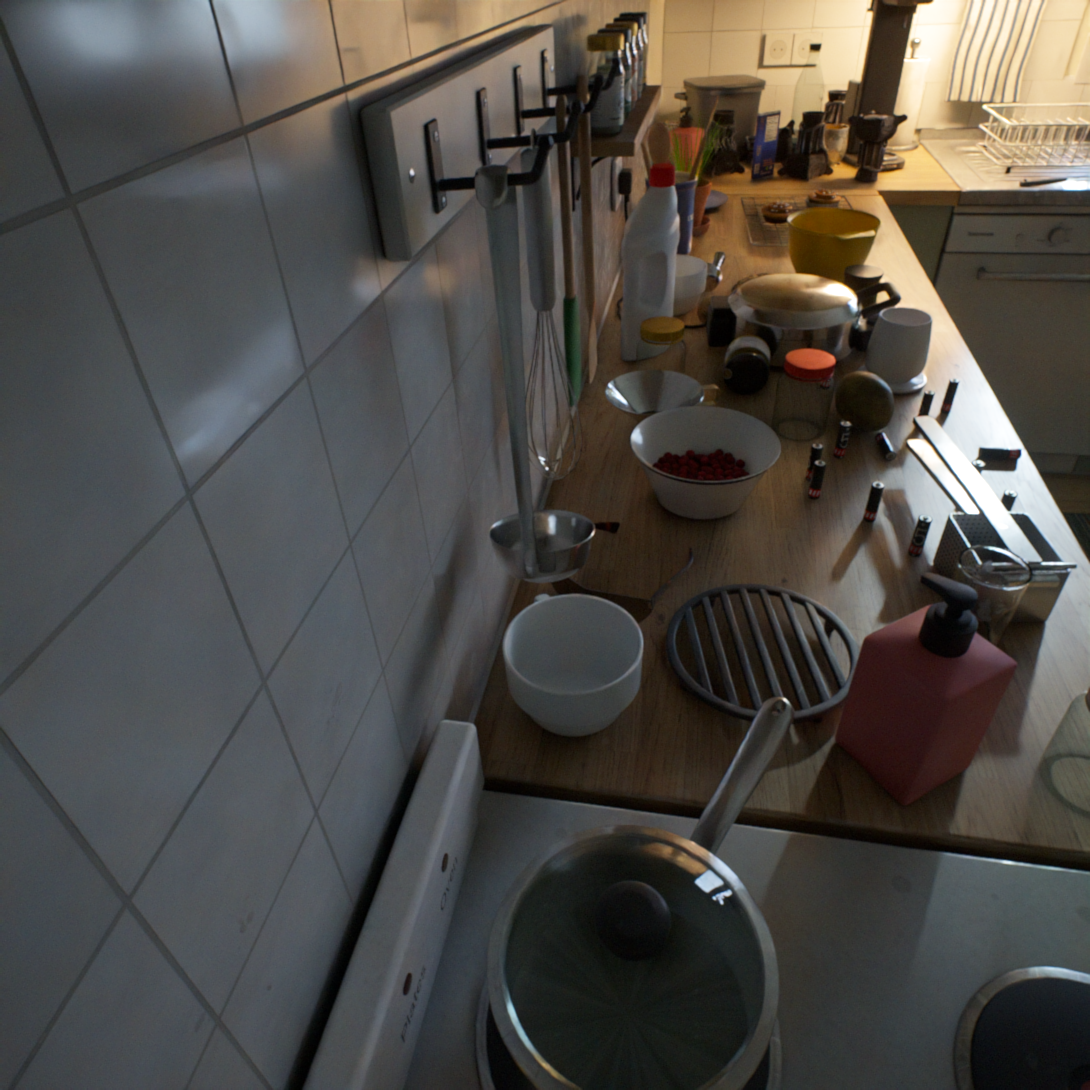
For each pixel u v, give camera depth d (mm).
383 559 465
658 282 1226
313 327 358
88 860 243
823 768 643
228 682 312
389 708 495
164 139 251
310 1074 391
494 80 558
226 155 284
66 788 232
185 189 263
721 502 886
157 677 269
